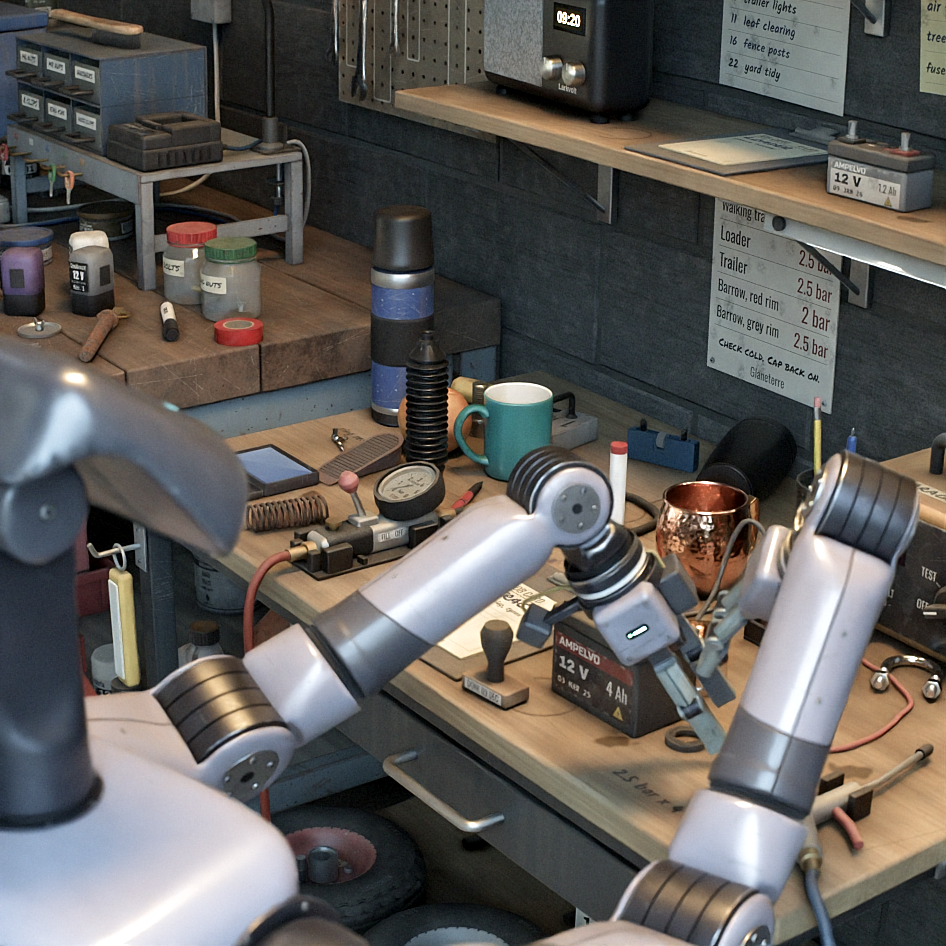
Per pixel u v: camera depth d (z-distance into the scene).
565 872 1.605
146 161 2.542
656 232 2.316
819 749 1.189
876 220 1.675
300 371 2.413
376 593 1.378
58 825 0.926
